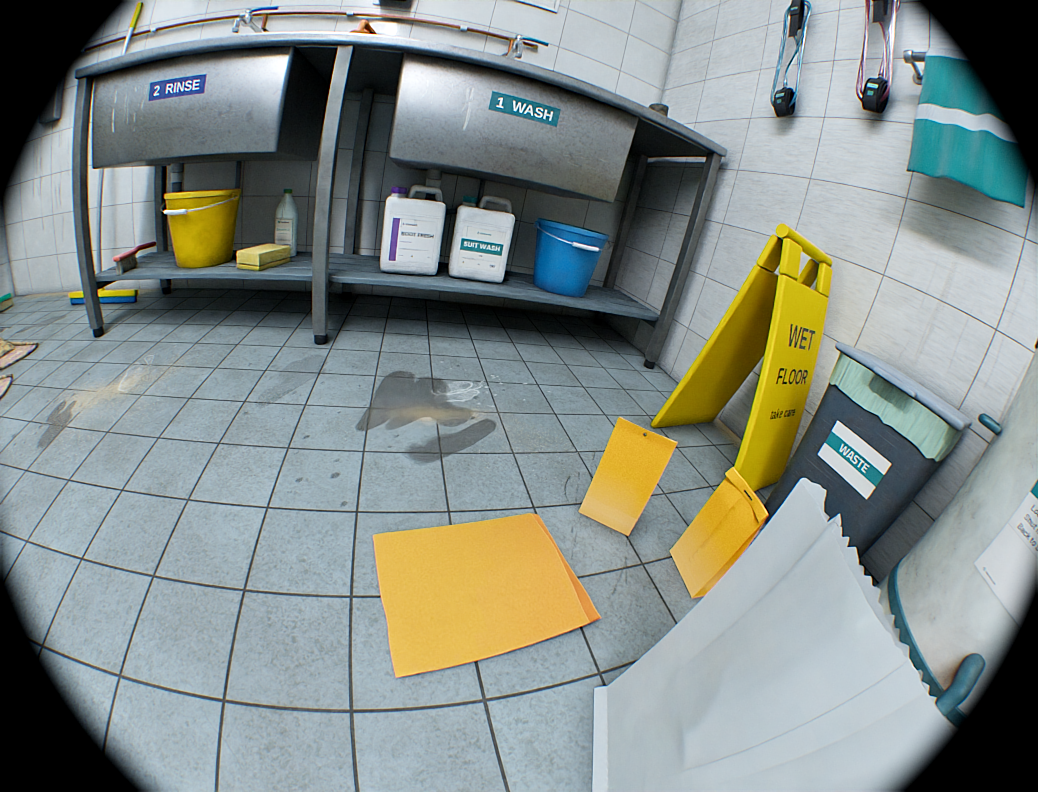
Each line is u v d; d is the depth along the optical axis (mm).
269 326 1009
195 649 253
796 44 594
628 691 283
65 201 704
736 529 444
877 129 494
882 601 330
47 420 379
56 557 221
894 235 523
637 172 1393
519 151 881
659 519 642
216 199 758
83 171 459
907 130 420
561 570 484
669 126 884
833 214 674
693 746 160
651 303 1454
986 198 288
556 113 840
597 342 1492
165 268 780
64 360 546
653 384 1224
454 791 221
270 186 1106
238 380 726
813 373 741
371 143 1150
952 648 171
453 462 676
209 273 796
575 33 1079
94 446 405
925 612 235
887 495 410
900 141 447
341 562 434
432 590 428
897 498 393
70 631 167
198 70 494
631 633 425
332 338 1025
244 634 298
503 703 320
